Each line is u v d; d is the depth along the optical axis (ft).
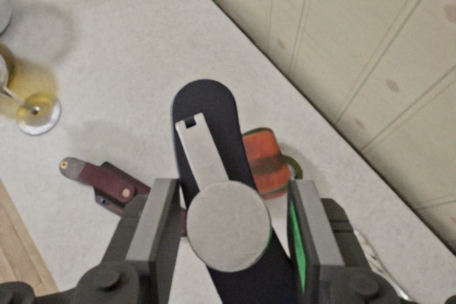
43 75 1.709
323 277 0.268
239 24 1.838
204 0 1.776
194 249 0.318
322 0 1.112
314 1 1.152
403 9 0.862
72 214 1.474
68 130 1.602
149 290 0.275
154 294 0.280
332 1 1.073
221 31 1.708
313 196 0.343
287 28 1.424
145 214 0.322
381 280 0.246
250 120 1.546
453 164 1.077
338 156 1.463
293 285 0.345
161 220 0.314
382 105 1.199
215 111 0.411
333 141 1.485
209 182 0.366
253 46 1.667
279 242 0.359
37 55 1.750
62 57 1.734
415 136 1.151
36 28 1.805
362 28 1.035
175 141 0.404
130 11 1.791
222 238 0.319
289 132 1.514
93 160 1.545
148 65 1.679
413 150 1.213
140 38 1.733
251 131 1.376
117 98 1.635
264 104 1.565
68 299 0.256
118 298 0.236
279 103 1.561
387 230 1.354
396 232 1.349
